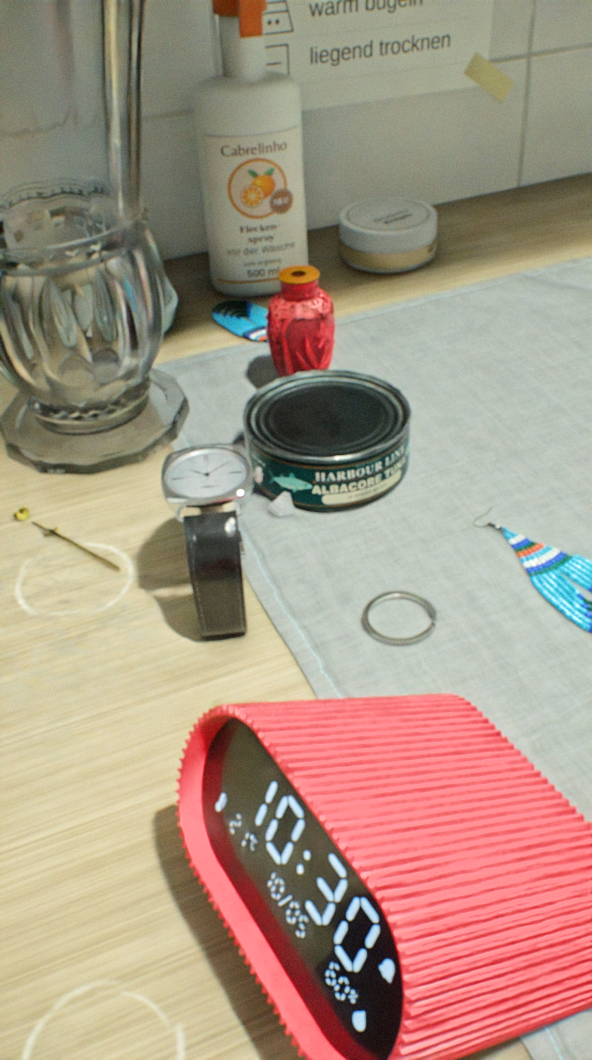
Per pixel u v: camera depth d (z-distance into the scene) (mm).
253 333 648
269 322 560
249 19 571
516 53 778
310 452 488
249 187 651
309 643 431
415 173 801
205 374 615
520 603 444
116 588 466
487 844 286
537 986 270
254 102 621
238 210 660
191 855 317
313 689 410
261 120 628
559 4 770
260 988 315
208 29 681
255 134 633
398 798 288
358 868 258
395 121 770
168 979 318
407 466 517
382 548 478
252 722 297
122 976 320
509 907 271
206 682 417
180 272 737
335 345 637
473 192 832
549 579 451
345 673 416
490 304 672
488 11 749
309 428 507
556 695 401
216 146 637
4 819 369
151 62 679
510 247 745
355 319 664
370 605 442
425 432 554
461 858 275
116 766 385
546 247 743
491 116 800
